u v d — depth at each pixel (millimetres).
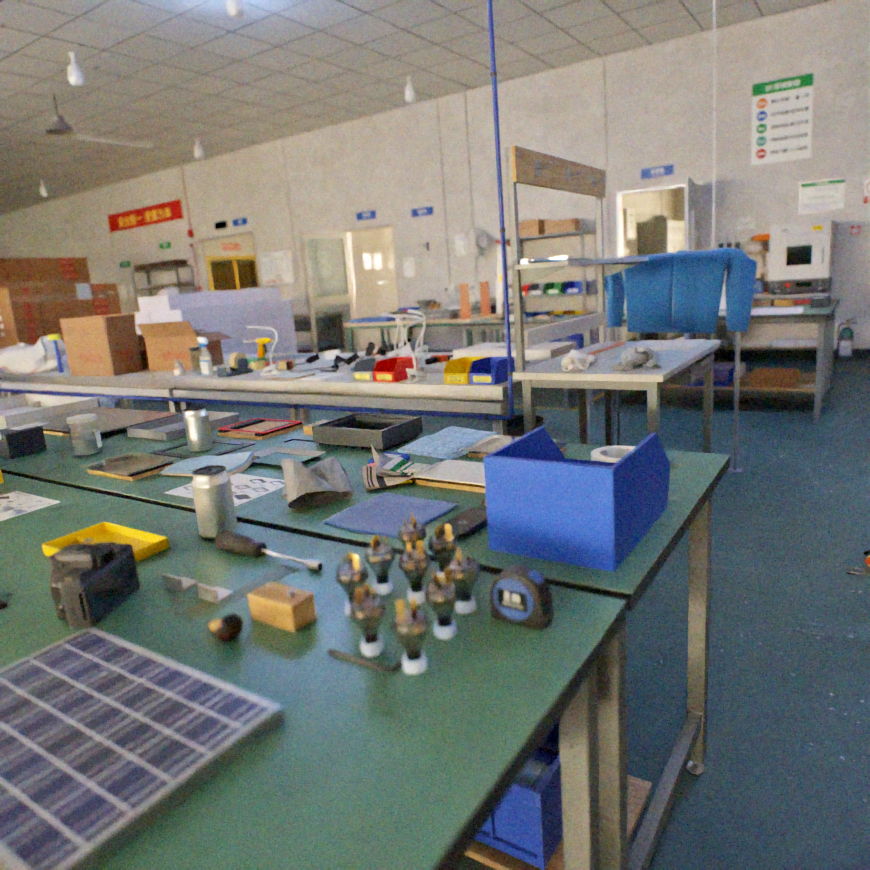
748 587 2430
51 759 594
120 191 13624
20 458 1925
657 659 2034
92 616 872
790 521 2998
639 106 7842
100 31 6021
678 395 6025
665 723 1745
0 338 9719
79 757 594
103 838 499
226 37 6433
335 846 499
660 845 1374
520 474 963
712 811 1449
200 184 12264
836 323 7247
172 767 574
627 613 2319
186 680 706
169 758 586
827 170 6968
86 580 866
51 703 680
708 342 3363
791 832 1376
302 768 584
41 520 1336
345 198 10517
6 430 1975
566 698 681
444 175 9468
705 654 1481
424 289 10095
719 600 2355
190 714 647
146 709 659
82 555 889
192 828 525
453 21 6501
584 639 755
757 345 7457
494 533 1012
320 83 8150
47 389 5082
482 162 9104
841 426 4537
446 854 491
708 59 7334
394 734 620
